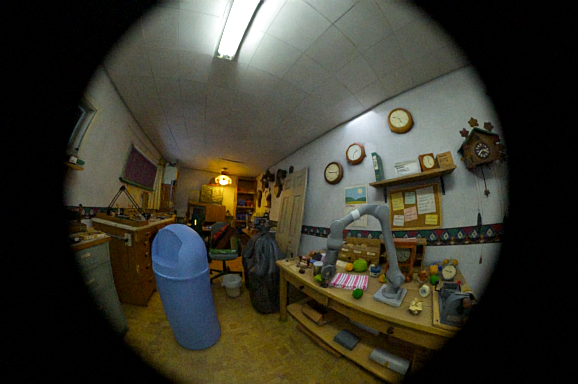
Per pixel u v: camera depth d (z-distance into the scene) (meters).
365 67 0.572
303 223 1.770
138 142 0.990
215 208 2.985
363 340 0.369
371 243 0.897
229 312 0.876
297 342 0.560
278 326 0.771
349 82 0.762
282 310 0.881
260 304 0.965
